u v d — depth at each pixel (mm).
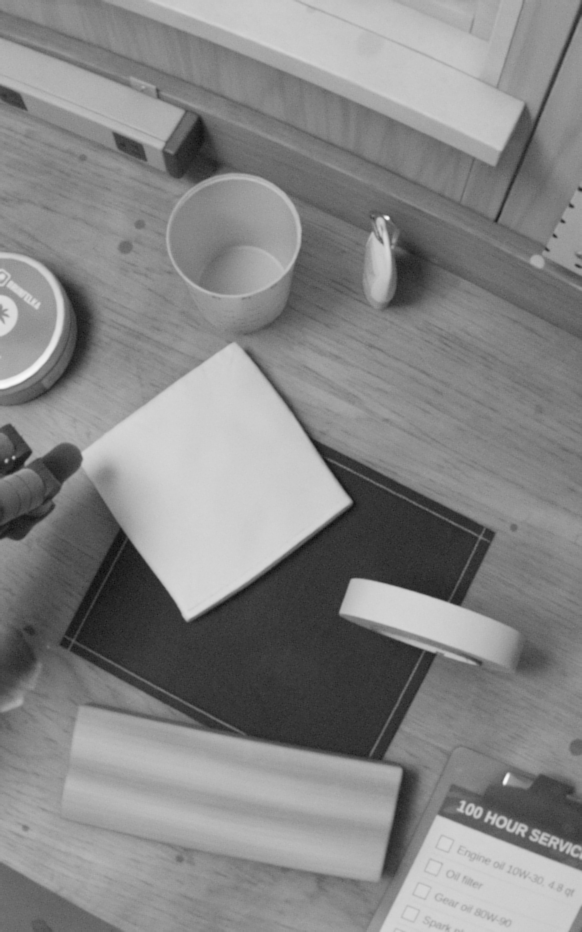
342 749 801
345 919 779
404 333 864
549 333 862
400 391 855
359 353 861
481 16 602
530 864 781
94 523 839
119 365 862
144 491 814
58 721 811
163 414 820
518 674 813
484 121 615
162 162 836
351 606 730
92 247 881
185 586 807
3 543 837
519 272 803
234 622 820
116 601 824
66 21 804
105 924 1626
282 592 824
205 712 808
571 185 683
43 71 827
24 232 885
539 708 807
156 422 819
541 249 781
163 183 891
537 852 783
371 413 852
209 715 807
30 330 816
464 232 788
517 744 803
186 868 789
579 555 829
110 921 781
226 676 813
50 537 837
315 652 815
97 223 885
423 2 618
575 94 583
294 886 785
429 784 798
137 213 886
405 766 801
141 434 818
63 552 835
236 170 888
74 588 830
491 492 839
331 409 853
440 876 781
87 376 861
